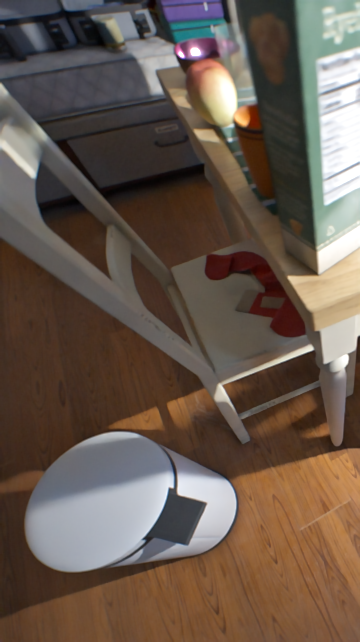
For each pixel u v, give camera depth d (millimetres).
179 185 1658
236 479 970
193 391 1100
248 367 696
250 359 658
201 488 695
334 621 818
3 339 1151
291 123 228
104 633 774
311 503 952
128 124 1357
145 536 514
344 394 652
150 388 1095
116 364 1131
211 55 577
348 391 1086
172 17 1186
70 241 1414
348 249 366
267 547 889
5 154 383
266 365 724
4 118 411
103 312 1236
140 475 549
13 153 398
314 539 906
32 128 436
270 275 754
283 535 906
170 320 1237
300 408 1095
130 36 1242
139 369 1127
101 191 1515
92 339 1174
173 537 527
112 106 1292
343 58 208
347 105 235
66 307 1237
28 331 1174
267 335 681
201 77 431
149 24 1245
